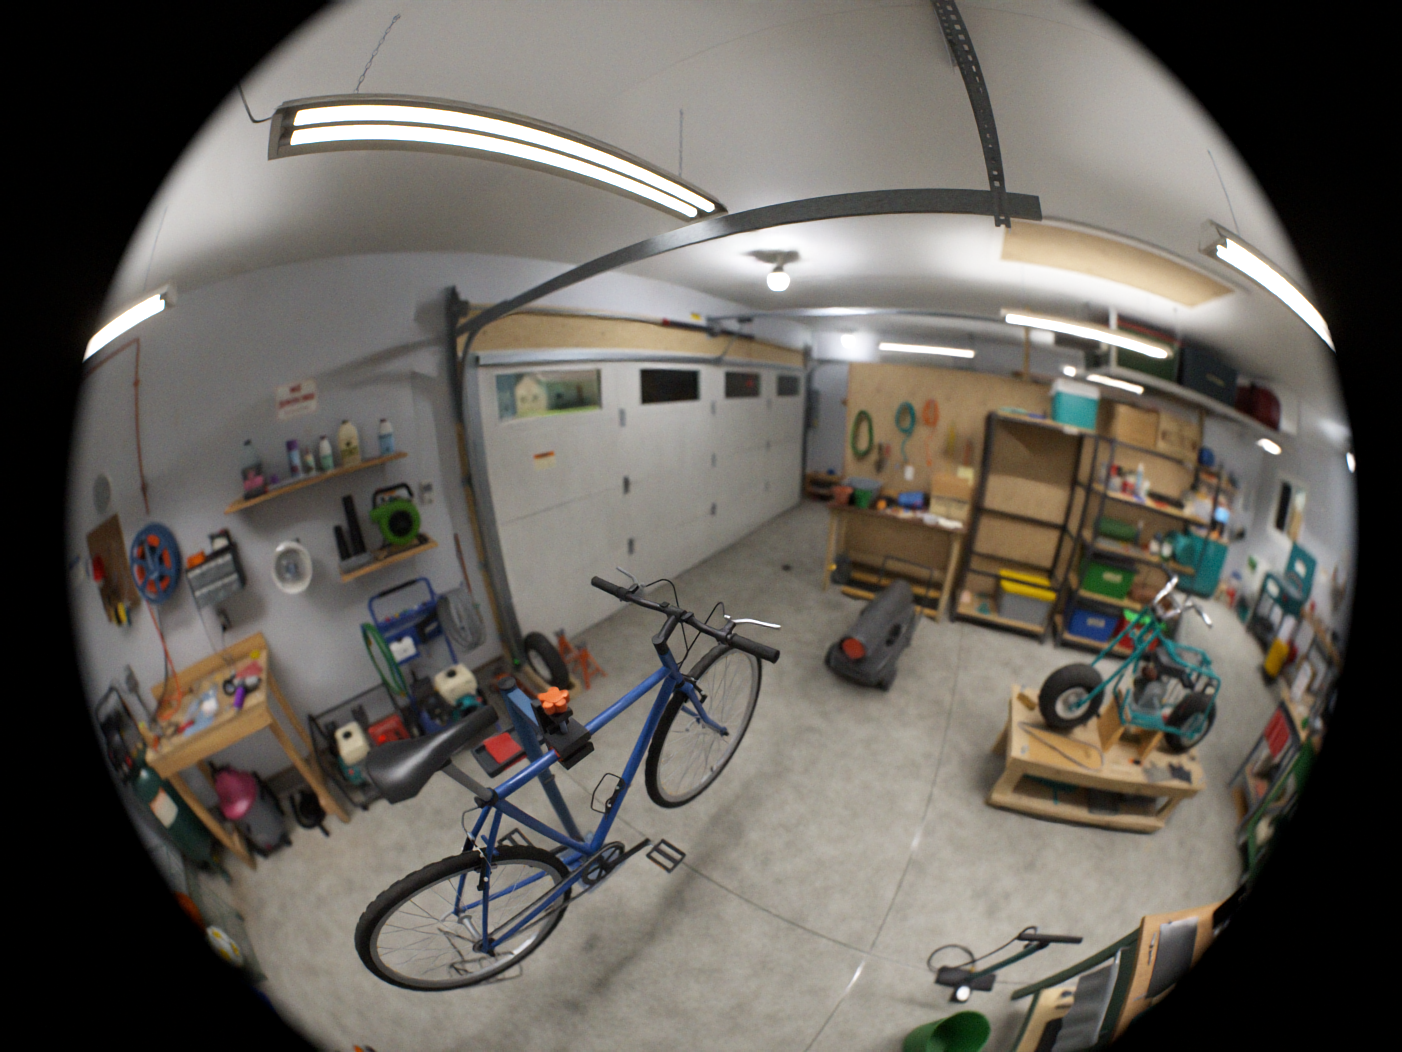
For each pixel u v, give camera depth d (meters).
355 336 1.317
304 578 1.235
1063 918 0.646
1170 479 1.799
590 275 1.073
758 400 4.586
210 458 0.767
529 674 2.378
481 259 1.751
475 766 1.728
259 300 0.780
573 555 2.831
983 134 0.355
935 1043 0.361
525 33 0.313
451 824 1.350
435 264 1.538
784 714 2.234
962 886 1.041
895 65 0.435
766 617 3.256
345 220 0.811
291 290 0.919
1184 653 1.842
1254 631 1.433
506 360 2.017
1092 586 2.224
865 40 0.370
